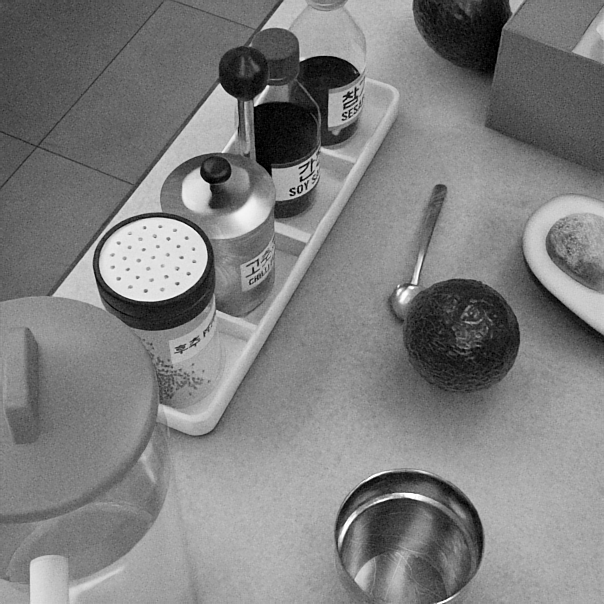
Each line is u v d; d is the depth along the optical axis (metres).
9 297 1.711
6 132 1.902
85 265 0.779
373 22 0.917
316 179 0.779
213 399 0.713
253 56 0.658
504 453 0.697
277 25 0.916
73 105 1.938
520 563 0.657
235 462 0.694
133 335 0.464
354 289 0.768
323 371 0.731
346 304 0.761
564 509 0.676
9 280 1.729
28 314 0.467
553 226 0.739
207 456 0.696
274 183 0.759
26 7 2.076
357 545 0.634
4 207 1.811
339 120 0.808
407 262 0.780
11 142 1.890
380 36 0.908
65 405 0.441
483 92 0.872
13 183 1.839
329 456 0.696
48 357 0.453
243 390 0.723
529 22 0.782
